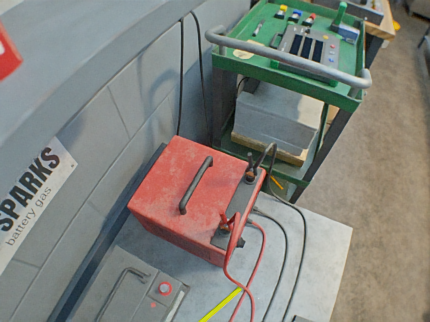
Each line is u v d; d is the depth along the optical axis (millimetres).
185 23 672
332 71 447
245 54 734
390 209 1397
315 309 599
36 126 135
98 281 470
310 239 708
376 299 1116
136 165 743
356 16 939
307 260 674
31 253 435
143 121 688
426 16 2999
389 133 1739
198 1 252
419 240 1276
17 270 405
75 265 600
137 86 596
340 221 1369
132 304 449
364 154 1627
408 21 3052
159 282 491
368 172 1547
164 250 695
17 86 141
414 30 2881
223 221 463
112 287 465
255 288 637
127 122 618
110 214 696
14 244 384
